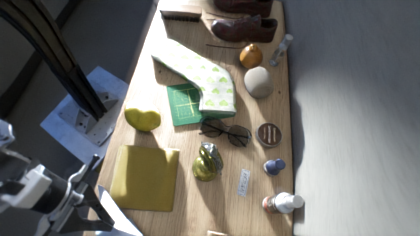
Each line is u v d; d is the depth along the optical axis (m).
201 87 0.626
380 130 0.303
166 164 0.516
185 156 0.552
